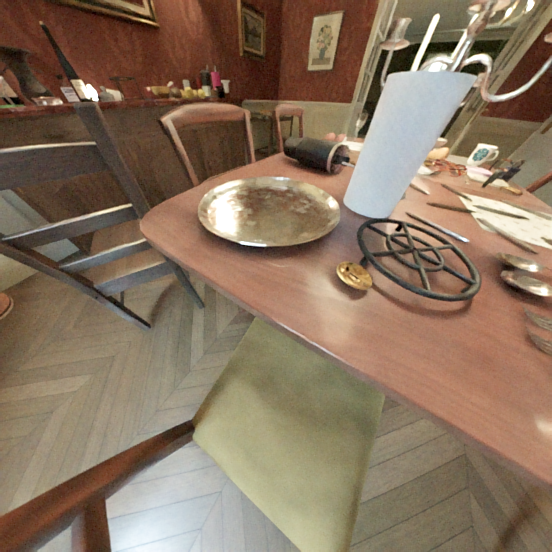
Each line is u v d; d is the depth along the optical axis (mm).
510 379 144
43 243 392
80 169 324
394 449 581
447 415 128
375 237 302
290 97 2578
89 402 668
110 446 577
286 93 2568
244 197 397
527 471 104
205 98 1270
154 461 217
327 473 273
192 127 1319
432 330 180
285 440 308
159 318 960
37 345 822
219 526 461
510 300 207
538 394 134
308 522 238
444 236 312
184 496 502
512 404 130
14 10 697
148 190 1267
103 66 1029
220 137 1597
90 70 991
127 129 977
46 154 281
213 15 1392
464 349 165
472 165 769
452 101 195
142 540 436
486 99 257
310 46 2022
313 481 266
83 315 956
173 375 761
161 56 1253
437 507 477
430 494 498
